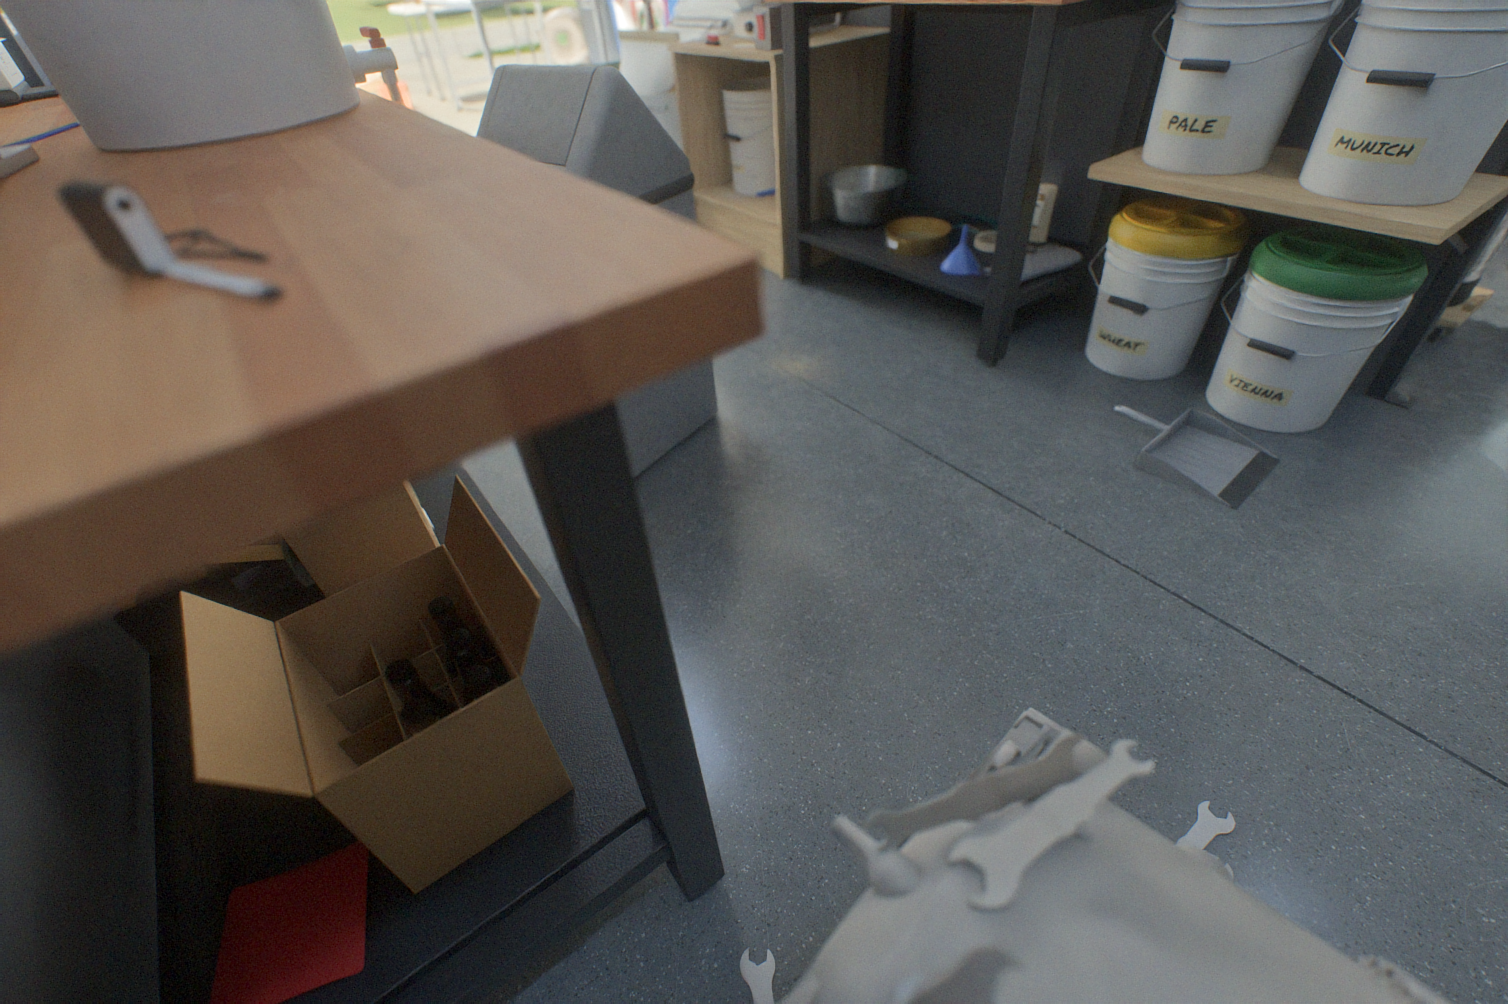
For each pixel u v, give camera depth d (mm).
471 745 711
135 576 231
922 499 1532
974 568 1360
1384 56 1198
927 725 1105
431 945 734
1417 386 1716
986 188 2316
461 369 262
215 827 856
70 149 689
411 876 757
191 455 223
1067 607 1267
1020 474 1573
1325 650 1154
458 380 264
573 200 409
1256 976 414
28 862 735
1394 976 463
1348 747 1023
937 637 1238
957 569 1361
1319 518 1391
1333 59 1492
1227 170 1494
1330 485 1464
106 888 830
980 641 1223
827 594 1337
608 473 459
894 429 1750
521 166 485
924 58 2294
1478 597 1213
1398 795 965
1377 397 1686
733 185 2853
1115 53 1828
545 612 1092
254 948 717
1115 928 429
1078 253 1965
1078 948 418
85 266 384
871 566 1386
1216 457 1559
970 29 2122
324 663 855
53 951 707
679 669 1228
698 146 2738
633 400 1554
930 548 1412
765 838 988
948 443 1686
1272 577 1284
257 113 649
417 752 670
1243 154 1471
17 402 259
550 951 898
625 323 296
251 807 873
